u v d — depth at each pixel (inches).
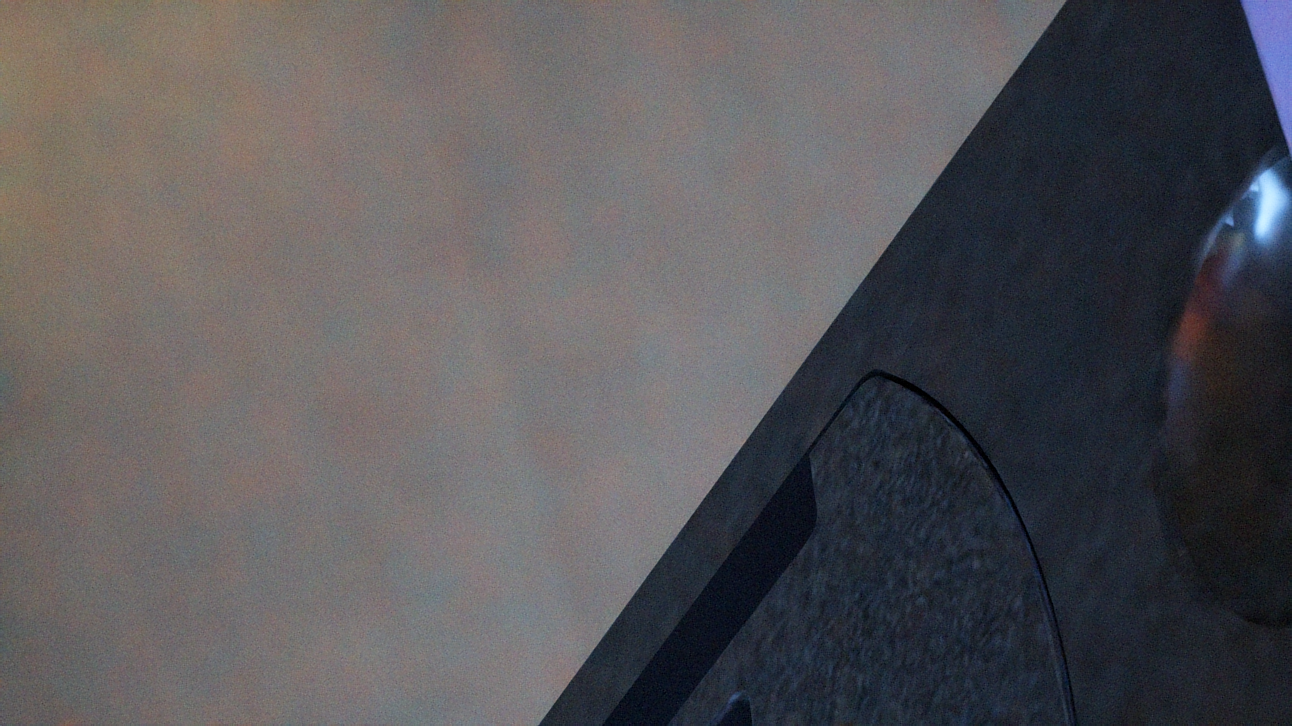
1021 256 3.68
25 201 3.88
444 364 4.08
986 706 3.38
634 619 4.28
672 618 4.17
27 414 4.07
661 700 4.23
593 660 4.36
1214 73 3.45
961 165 3.91
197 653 4.33
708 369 4.13
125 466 4.13
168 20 3.75
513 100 3.86
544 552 4.29
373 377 4.09
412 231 3.96
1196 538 3.17
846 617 3.74
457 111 3.86
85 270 3.95
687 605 4.15
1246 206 3.31
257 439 4.13
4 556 4.20
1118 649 3.19
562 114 3.88
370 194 3.92
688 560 4.20
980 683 3.41
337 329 4.04
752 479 4.11
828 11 3.83
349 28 3.78
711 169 3.95
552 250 4.00
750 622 3.96
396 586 4.30
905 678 3.56
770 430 4.12
